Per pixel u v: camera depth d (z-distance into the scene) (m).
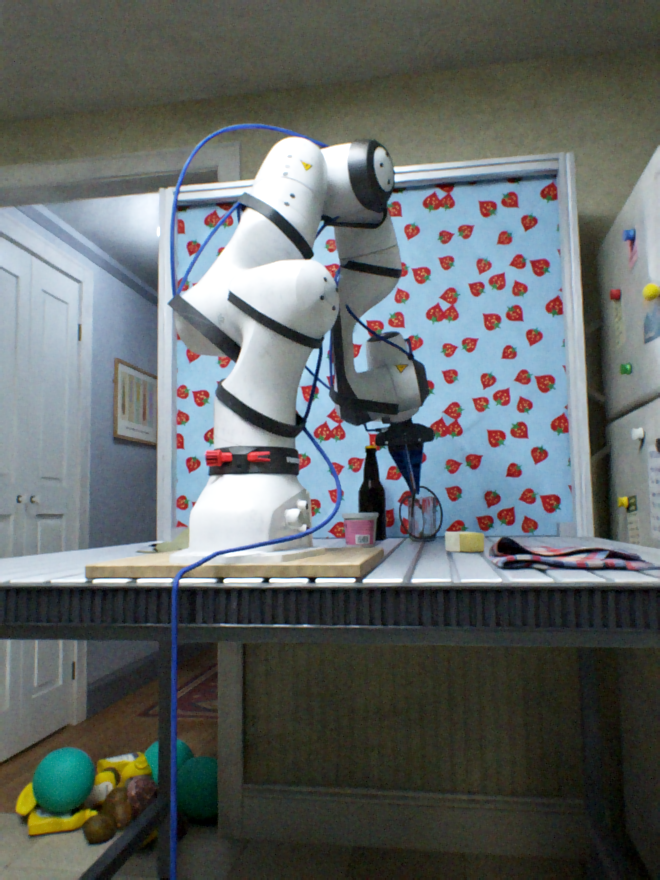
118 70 2.095
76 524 3.186
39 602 0.752
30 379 2.875
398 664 1.987
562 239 1.752
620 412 1.730
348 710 1.998
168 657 1.801
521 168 1.781
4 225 2.702
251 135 2.206
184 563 0.781
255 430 0.883
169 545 1.320
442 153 2.099
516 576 0.737
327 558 0.826
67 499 3.128
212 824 2.095
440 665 1.968
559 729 1.901
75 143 2.306
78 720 3.125
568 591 0.668
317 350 1.861
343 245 1.209
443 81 2.118
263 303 0.873
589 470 1.690
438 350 1.812
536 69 2.074
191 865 1.853
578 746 1.890
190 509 1.876
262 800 2.001
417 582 0.720
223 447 0.897
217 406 0.910
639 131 2.009
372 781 1.970
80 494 3.202
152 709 3.320
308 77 2.144
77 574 0.857
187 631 0.762
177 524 1.878
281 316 0.867
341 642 0.736
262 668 2.050
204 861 1.874
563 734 1.899
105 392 3.507
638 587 0.658
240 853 1.914
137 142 2.269
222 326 0.922
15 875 1.816
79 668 3.147
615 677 1.890
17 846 1.976
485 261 1.814
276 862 1.862
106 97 2.230
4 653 2.670
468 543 1.134
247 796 2.011
